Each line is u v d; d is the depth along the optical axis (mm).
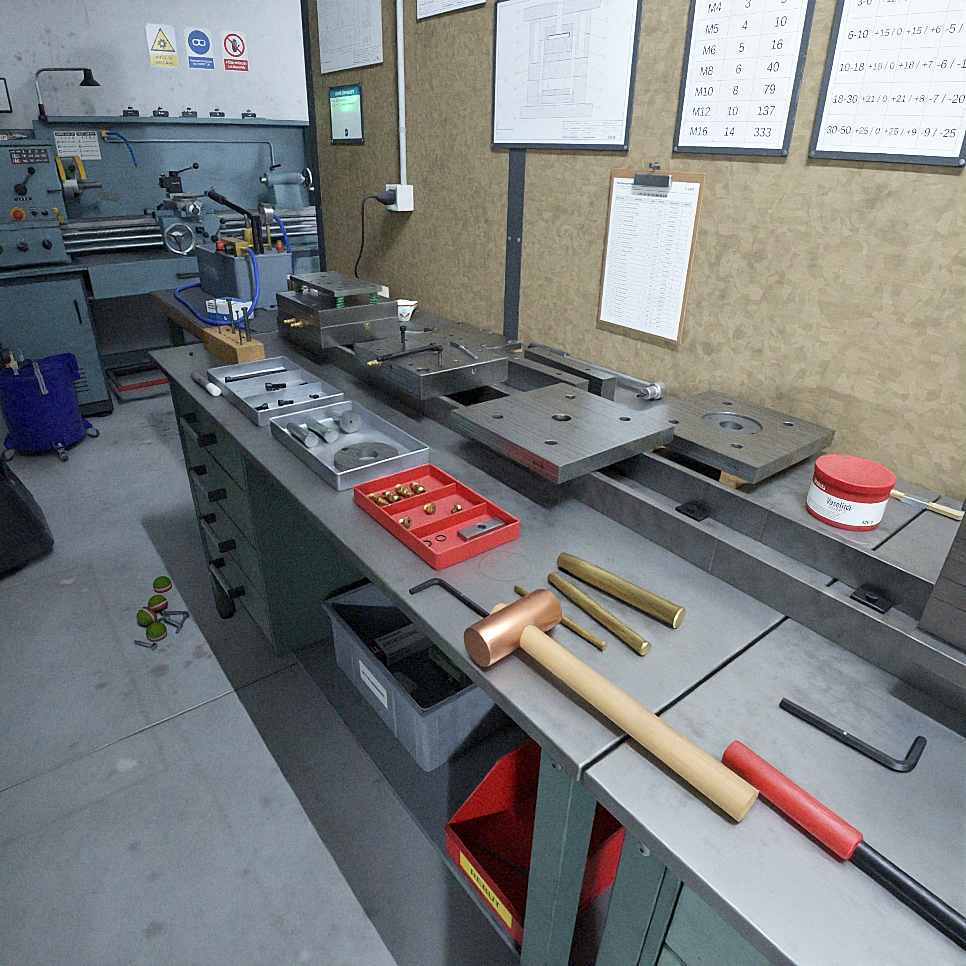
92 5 3071
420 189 1865
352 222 2233
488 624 609
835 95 945
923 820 473
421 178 1846
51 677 1638
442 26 1601
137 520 2353
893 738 544
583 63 1291
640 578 752
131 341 3801
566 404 1046
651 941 554
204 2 3364
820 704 580
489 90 1533
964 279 885
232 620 1870
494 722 1267
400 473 929
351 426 1099
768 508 807
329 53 2049
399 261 2059
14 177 2709
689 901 497
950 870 436
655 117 1205
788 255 1080
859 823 471
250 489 1219
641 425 973
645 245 1294
